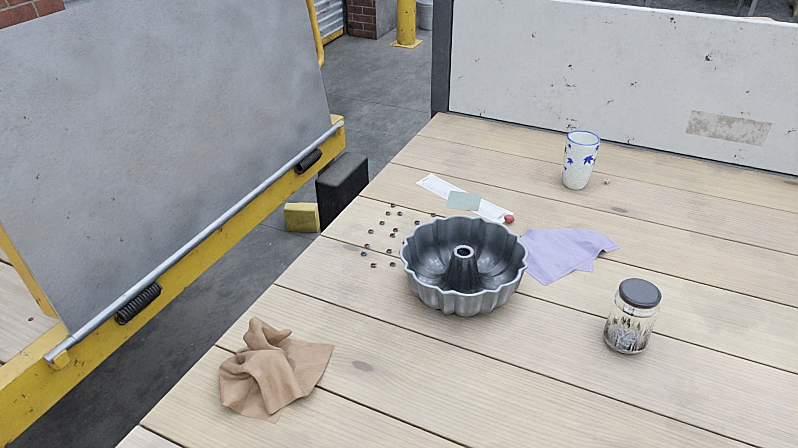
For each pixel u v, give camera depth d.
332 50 5.060
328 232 1.370
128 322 1.240
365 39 5.302
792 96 1.454
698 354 1.048
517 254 1.179
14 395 1.026
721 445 0.895
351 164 1.895
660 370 1.019
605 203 1.459
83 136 1.059
